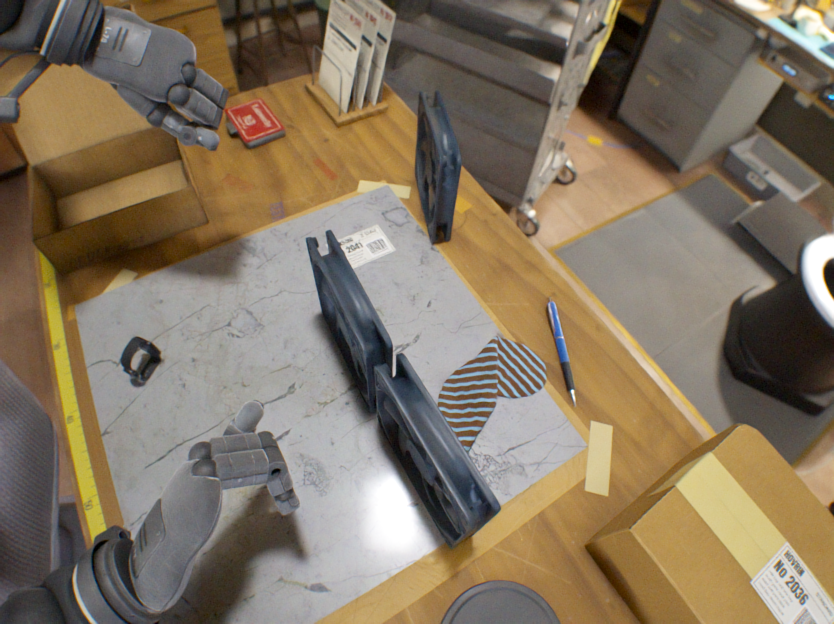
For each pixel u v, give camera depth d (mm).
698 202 1978
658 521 350
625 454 485
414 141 747
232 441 312
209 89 394
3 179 1822
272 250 606
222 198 655
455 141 531
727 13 1576
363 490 450
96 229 545
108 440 458
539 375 527
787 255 1753
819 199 2060
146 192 651
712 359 1545
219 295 564
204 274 580
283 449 467
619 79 2433
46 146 579
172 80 365
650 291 1691
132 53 348
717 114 1833
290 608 389
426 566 417
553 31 1275
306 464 460
